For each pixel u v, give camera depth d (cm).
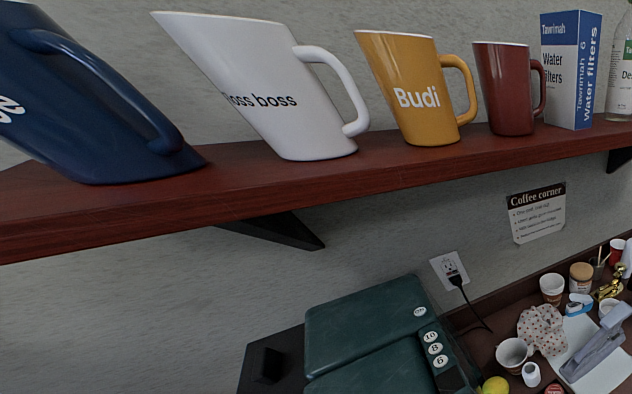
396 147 27.4
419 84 23.6
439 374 28.4
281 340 33.8
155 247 27.7
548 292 69.5
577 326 72.4
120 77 14.7
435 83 24.6
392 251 44.8
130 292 28.7
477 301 66.6
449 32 31.5
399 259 46.7
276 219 28.0
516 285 72.9
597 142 36.9
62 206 15.0
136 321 30.4
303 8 24.1
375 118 32.3
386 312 34.9
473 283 63.2
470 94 28.2
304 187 20.1
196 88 23.3
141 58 20.9
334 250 39.0
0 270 22.9
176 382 37.0
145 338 31.9
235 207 18.5
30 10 13.7
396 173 23.5
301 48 19.0
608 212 81.8
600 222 82.7
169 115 23.3
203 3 21.1
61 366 29.0
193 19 15.3
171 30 15.7
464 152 27.0
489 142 30.7
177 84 22.6
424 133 26.6
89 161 16.1
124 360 32.0
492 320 72.8
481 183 47.3
